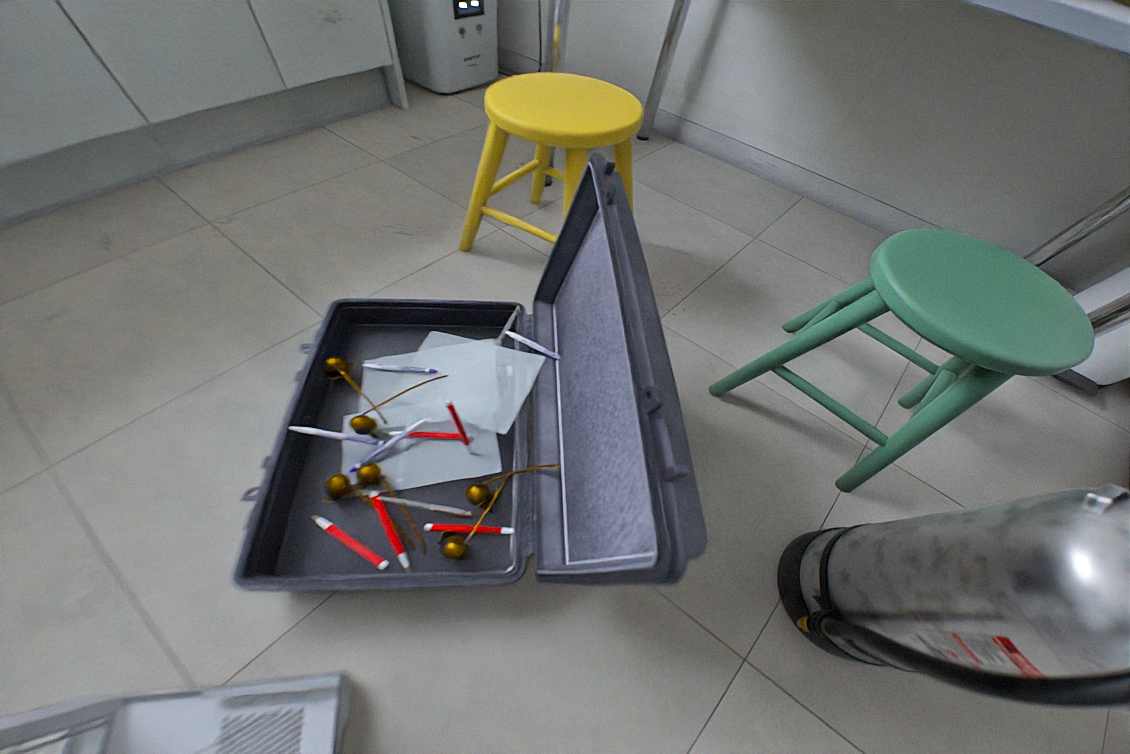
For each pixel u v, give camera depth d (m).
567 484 0.531
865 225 1.153
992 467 0.725
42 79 0.726
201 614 0.502
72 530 0.541
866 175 1.077
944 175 0.970
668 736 0.472
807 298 0.946
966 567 0.334
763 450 0.707
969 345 0.424
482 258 0.927
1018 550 0.301
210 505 0.578
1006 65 0.779
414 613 0.526
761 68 1.059
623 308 0.340
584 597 0.554
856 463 0.707
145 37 0.787
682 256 0.993
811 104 1.045
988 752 0.480
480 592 0.547
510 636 0.520
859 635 0.380
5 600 0.487
